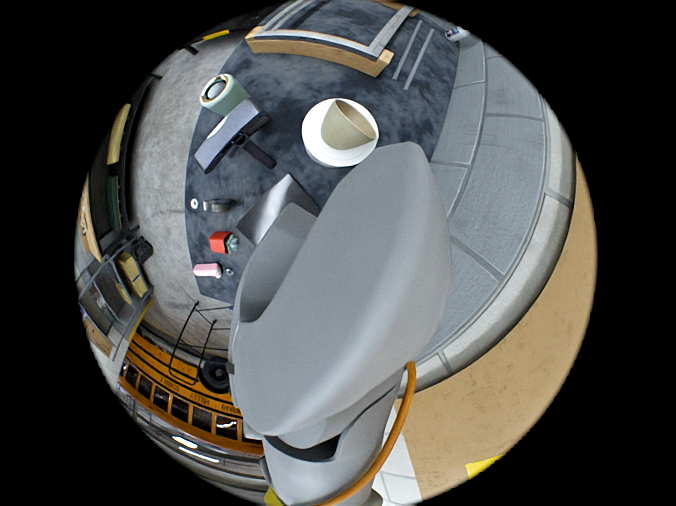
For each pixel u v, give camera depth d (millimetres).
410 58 125
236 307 62
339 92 227
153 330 2069
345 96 235
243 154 282
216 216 352
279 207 374
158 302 1471
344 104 172
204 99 88
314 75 185
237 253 432
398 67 158
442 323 257
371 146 243
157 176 619
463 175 249
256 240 412
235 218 371
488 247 190
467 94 139
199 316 1780
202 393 1579
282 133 275
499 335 124
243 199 348
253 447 971
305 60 145
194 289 1465
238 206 355
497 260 167
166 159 583
